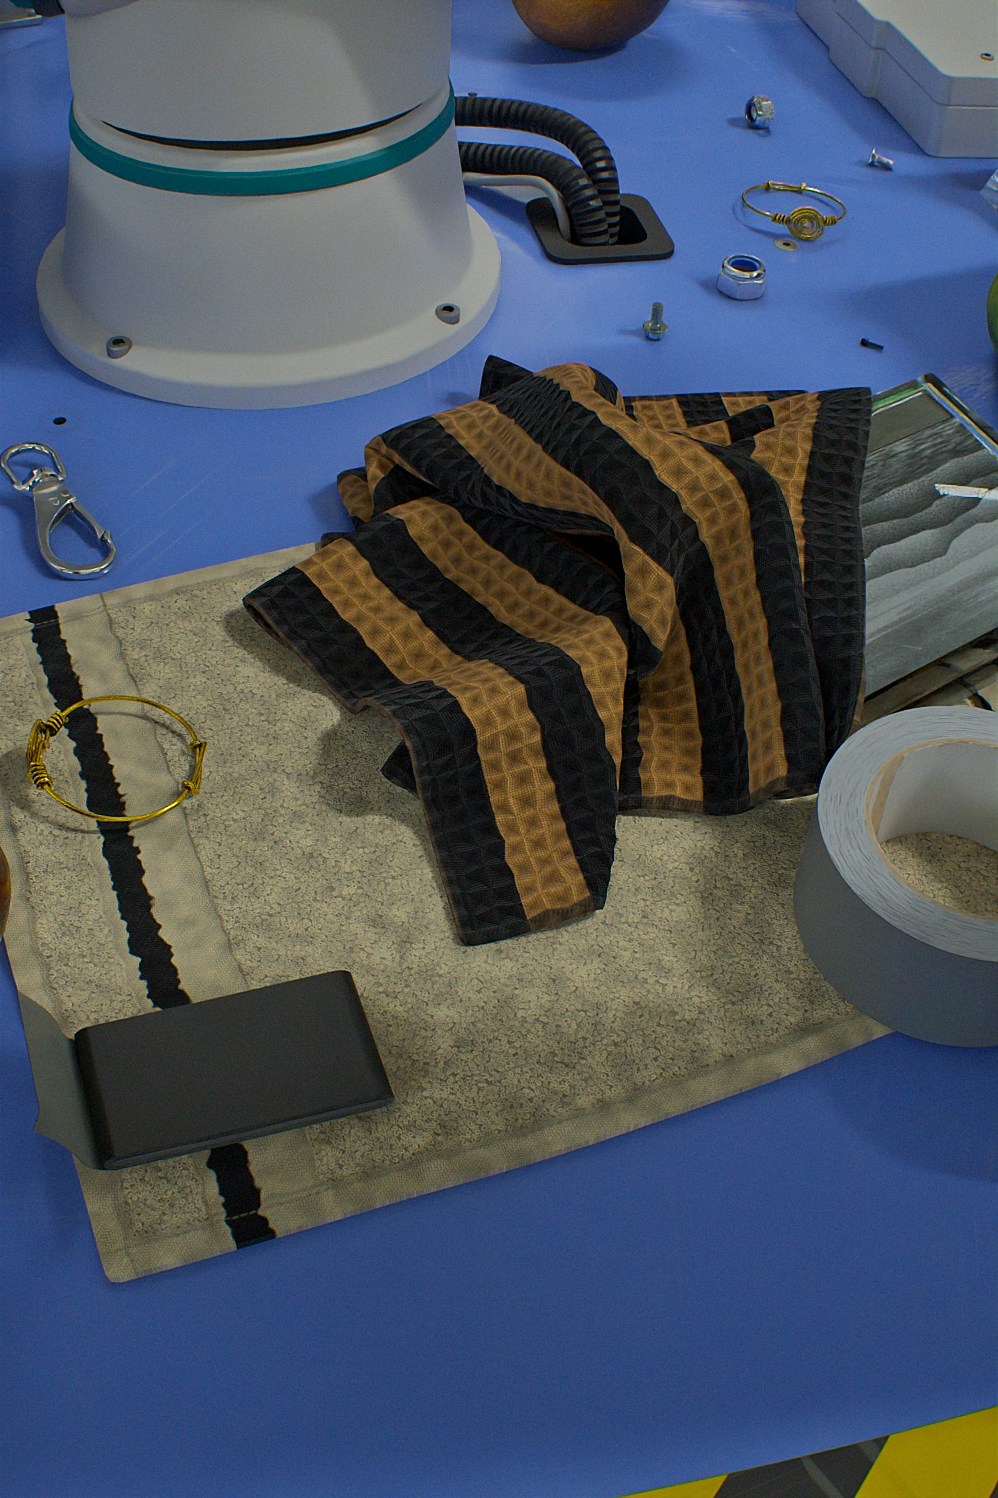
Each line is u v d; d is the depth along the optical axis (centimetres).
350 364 78.9
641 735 63.3
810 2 113.8
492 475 66.5
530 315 85.2
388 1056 54.2
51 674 65.8
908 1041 55.5
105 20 68.8
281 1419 45.9
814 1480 44.8
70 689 65.3
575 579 65.2
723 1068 54.2
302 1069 52.8
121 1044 53.1
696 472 61.2
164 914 57.9
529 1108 53.0
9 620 67.9
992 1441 45.5
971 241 93.3
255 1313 48.2
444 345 81.3
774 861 60.2
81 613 68.3
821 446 66.8
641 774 62.0
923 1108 53.6
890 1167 52.1
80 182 77.6
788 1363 47.4
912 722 58.4
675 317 85.6
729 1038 55.0
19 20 111.9
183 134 71.5
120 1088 52.0
